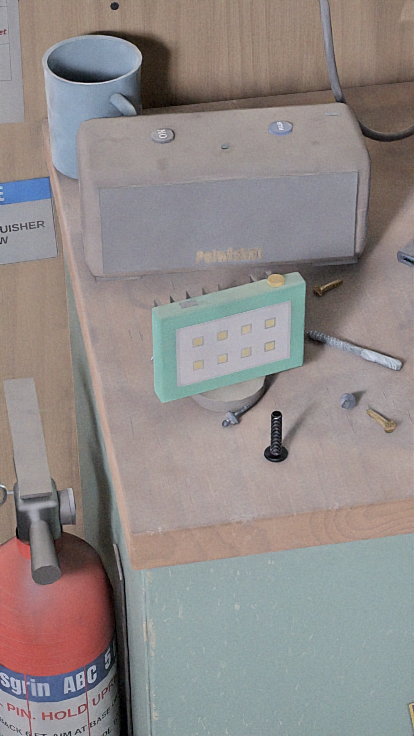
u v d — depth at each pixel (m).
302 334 1.274
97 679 1.434
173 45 1.574
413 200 1.483
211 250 1.378
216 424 1.267
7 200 1.642
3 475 1.848
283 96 1.616
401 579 1.269
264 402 1.285
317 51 1.603
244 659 1.292
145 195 1.341
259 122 1.381
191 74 1.595
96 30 1.552
